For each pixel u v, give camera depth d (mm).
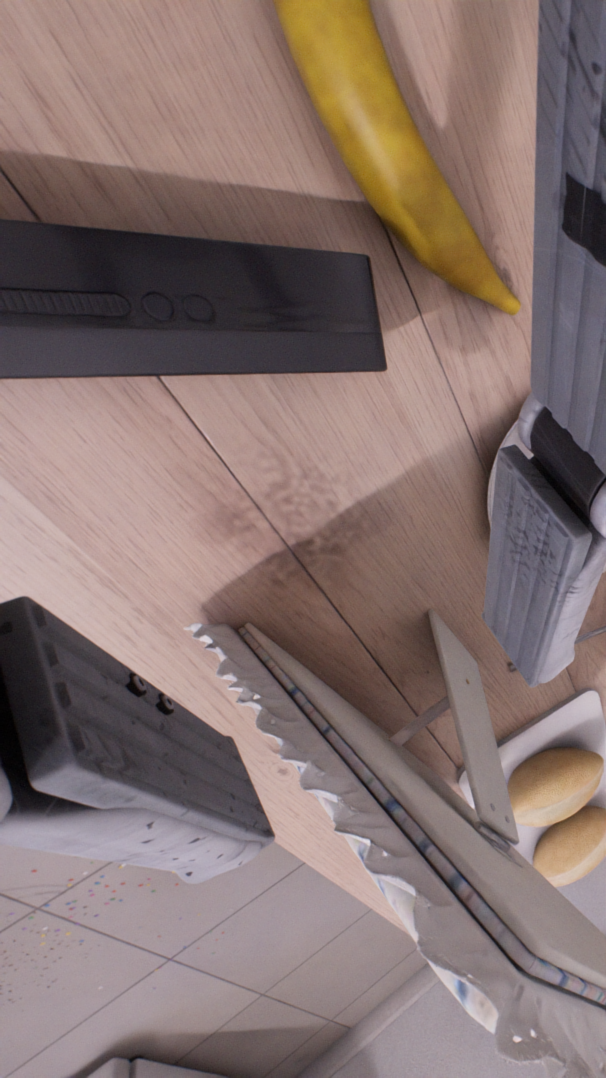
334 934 1431
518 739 438
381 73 195
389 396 273
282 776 328
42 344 149
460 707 285
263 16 193
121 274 152
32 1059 1067
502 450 87
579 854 500
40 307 145
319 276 180
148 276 155
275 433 250
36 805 52
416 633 343
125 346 159
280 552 273
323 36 183
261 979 1342
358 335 194
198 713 282
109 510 226
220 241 162
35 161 177
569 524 81
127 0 174
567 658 122
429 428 292
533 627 106
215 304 167
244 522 258
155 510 235
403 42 219
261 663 237
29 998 1012
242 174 207
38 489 210
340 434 267
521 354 306
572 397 73
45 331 148
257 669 223
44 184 180
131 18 176
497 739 431
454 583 344
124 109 183
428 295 264
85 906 1002
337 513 282
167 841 69
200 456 236
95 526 225
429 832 147
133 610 246
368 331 195
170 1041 1253
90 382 206
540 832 515
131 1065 1164
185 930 1152
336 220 230
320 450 264
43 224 140
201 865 83
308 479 267
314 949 1410
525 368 311
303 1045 1546
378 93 195
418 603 334
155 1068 1197
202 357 170
